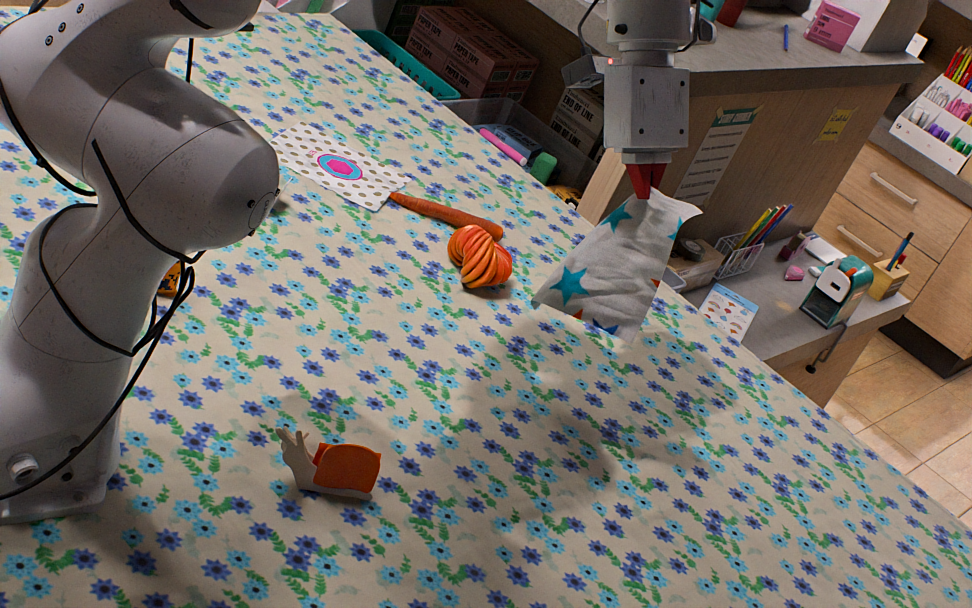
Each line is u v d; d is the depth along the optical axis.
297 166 1.799
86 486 1.131
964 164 3.802
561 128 2.590
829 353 2.587
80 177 0.989
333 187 1.789
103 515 1.125
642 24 1.330
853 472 1.706
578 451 1.494
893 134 3.910
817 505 1.602
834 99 2.544
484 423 1.466
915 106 3.884
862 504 1.647
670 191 2.269
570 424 1.534
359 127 1.988
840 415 3.520
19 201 1.468
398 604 1.177
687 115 1.404
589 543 1.361
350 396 1.409
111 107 0.953
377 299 1.596
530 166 2.499
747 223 2.632
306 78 2.062
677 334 1.834
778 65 2.244
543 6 2.130
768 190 2.600
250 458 1.262
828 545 1.537
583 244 1.437
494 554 1.286
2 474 1.068
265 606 1.112
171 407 1.278
